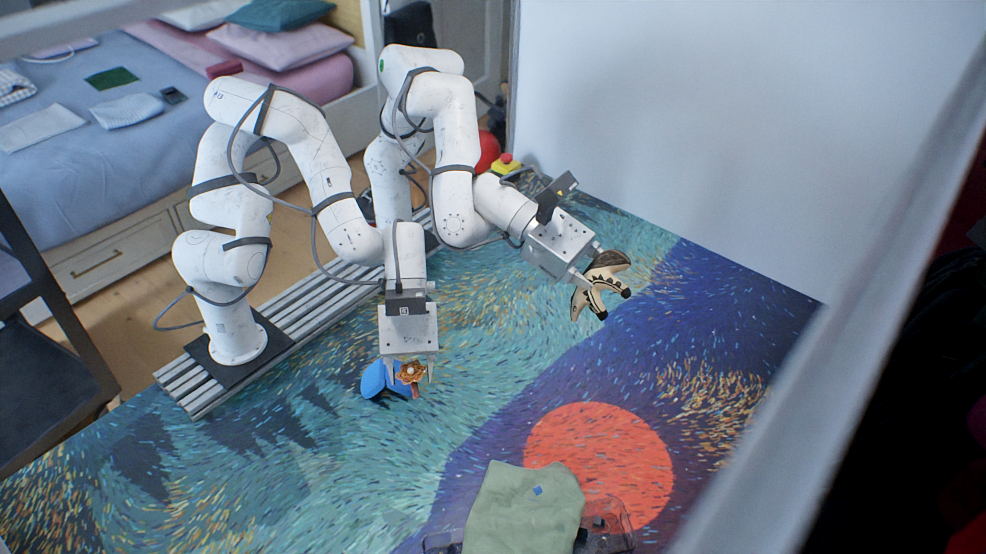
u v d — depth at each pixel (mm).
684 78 1531
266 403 1332
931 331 1376
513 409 1336
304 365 1412
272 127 1068
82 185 2275
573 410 1338
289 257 2769
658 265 1696
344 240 1057
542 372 1413
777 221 1568
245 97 1075
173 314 2494
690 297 1606
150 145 2448
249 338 1346
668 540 1129
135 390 2213
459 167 1105
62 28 412
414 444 1267
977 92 395
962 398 1188
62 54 2997
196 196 1167
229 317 1276
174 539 1107
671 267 1691
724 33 1410
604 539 1115
